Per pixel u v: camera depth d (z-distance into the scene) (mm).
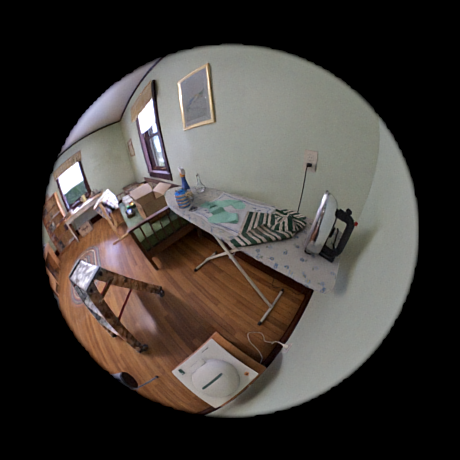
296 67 240
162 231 1397
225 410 232
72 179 1730
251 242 503
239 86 490
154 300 1156
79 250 1836
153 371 582
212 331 931
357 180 429
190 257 1598
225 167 959
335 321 286
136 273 1426
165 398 359
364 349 82
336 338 212
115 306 1042
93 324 773
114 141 2330
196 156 1095
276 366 446
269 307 1058
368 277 231
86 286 443
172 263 1539
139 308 1069
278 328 897
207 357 390
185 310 1086
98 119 1229
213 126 792
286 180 709
